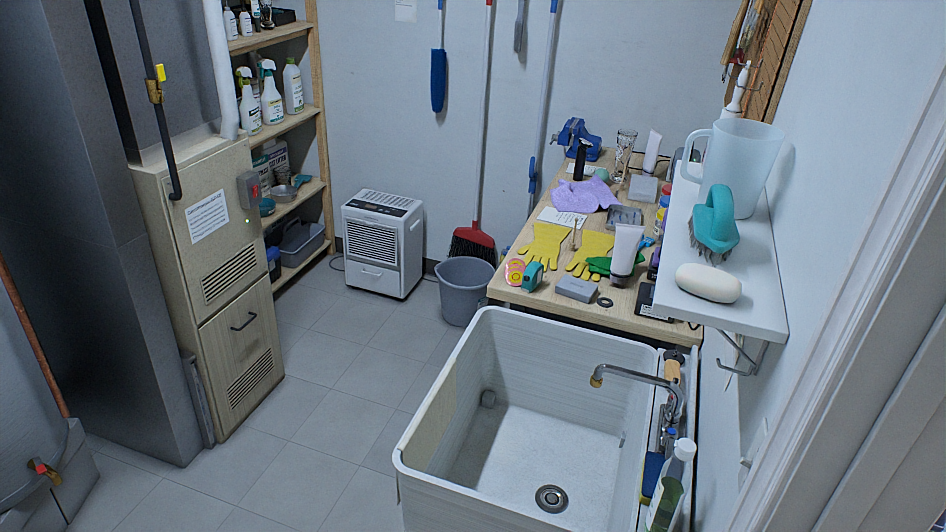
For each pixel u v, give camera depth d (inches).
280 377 99.07
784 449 25.08
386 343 109.31
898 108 22.42
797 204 34.24
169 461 84.22
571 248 71.06
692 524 42.75
